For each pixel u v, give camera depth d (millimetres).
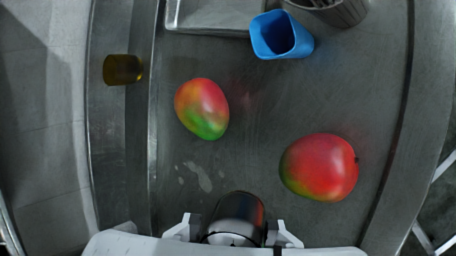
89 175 660
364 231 367
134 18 598
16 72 420
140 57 603
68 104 566
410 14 264
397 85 308
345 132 374
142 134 651
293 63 405
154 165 681
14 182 473
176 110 475
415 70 274
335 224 409
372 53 322
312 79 391
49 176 563
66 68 532
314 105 398
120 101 672
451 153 747
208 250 162
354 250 162
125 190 766
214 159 552
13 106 437
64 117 566
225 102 464
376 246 350
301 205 445
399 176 316
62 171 595
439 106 260
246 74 465
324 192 327
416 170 297
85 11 516
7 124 433
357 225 383
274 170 467
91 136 626
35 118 497
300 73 402
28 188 512
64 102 555
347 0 231
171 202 681
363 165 364
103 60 590
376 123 340
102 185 691
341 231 403
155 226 743
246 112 481
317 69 383
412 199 305
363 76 339
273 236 203
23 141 480
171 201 680
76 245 669
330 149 323
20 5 363
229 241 218
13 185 471
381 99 329
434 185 914
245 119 485
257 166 489
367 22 314
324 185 323
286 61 412
